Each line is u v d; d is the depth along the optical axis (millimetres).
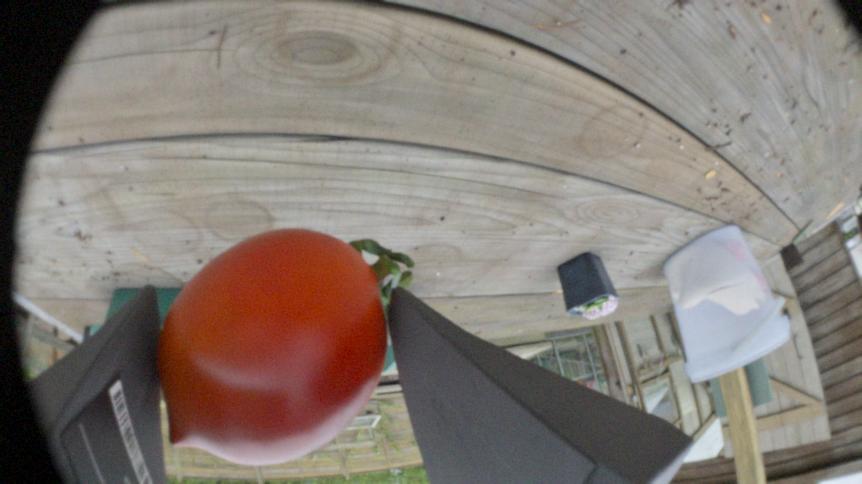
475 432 63
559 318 660
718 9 109
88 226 134
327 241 80
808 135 219
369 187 212
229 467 4857
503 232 305
